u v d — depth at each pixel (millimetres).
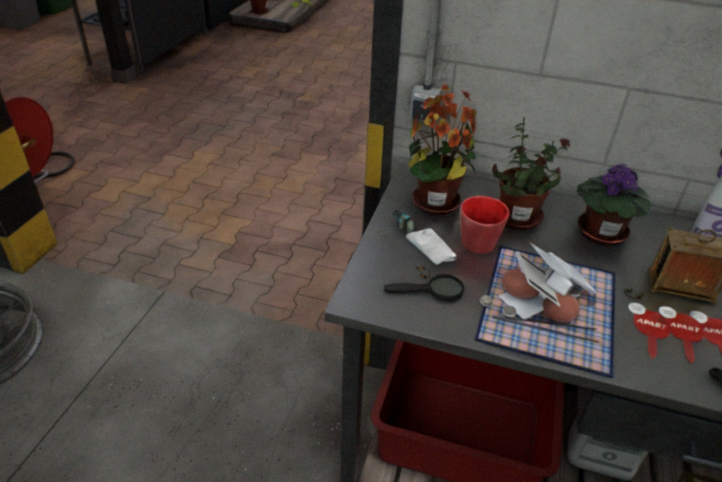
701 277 1208
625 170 1286
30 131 2708
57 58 4294
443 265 1296
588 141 1439
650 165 1428
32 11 4763
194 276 2550
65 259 2604
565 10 1278
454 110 1381
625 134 1401
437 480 1649
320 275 2584
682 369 1092
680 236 1210
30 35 4623
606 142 1427
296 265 2629
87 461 1868
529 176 1292
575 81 1362
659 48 1267
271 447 1930
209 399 2066
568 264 1242
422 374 1921
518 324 1162
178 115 3679
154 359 2193
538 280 1149
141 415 2005
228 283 2524
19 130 2646
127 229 2783
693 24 1220
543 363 1092
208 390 2095
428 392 1874
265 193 3054
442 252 1304
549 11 1288
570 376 1079
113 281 2507
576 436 1649
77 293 2444
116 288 2475
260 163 3278
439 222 1417
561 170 1506
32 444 1906
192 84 4032
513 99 1431
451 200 1424
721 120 1317
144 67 4223
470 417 1808
